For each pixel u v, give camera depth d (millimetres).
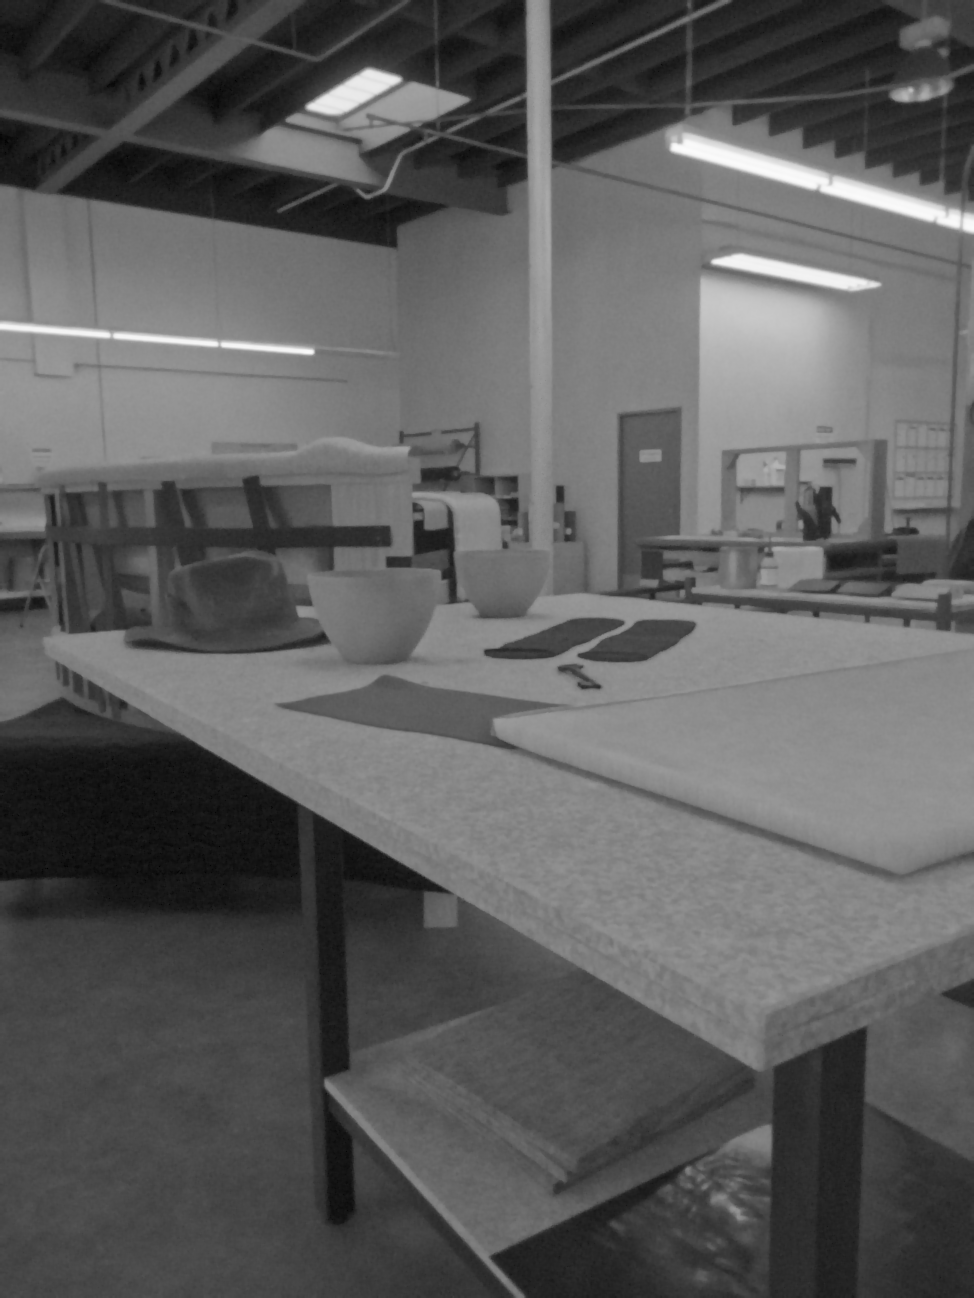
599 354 11773
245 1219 1662
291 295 13664
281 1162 1804
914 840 598
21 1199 1720
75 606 3318
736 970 482
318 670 1362
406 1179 1395
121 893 3067
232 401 13305
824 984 467
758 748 820
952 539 14276
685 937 519
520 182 12486
